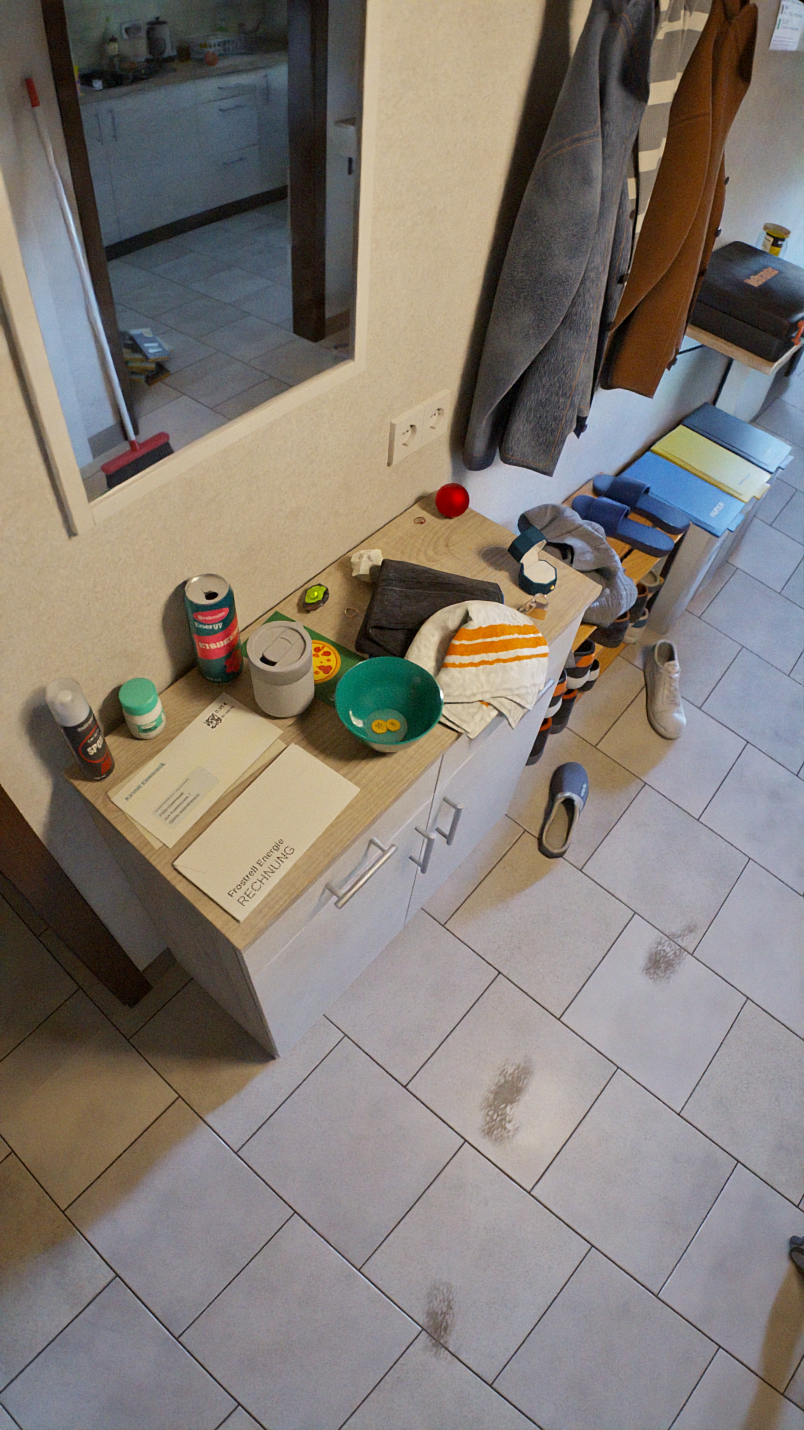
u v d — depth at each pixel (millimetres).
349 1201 1431
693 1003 1682
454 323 1077
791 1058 1609
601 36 738
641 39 724
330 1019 1642
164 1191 1421
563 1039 1632
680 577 2115
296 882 908
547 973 1717
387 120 726
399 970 1710
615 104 797
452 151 832
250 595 1107
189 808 955
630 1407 1214
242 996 1209
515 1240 1396
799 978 1718
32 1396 1181
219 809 958
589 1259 1375
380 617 1062
